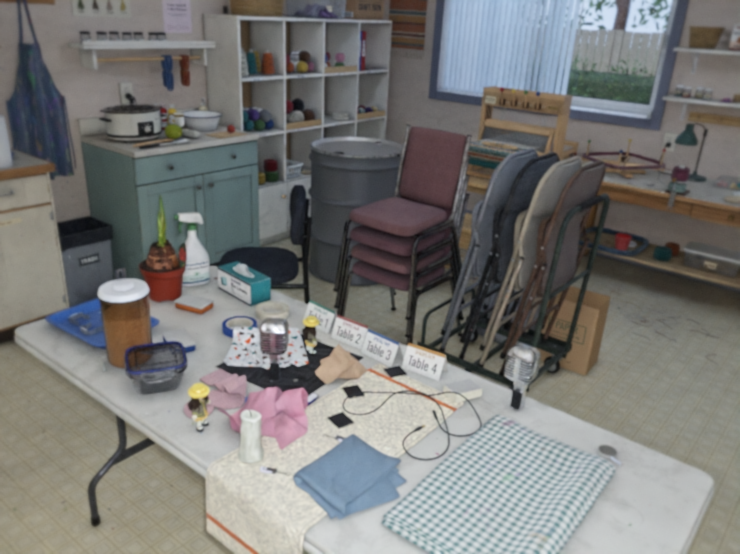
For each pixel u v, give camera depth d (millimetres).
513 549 1237
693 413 3046
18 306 3267
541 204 2679
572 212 2562
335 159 3942
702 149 4353
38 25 3533
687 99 4149
